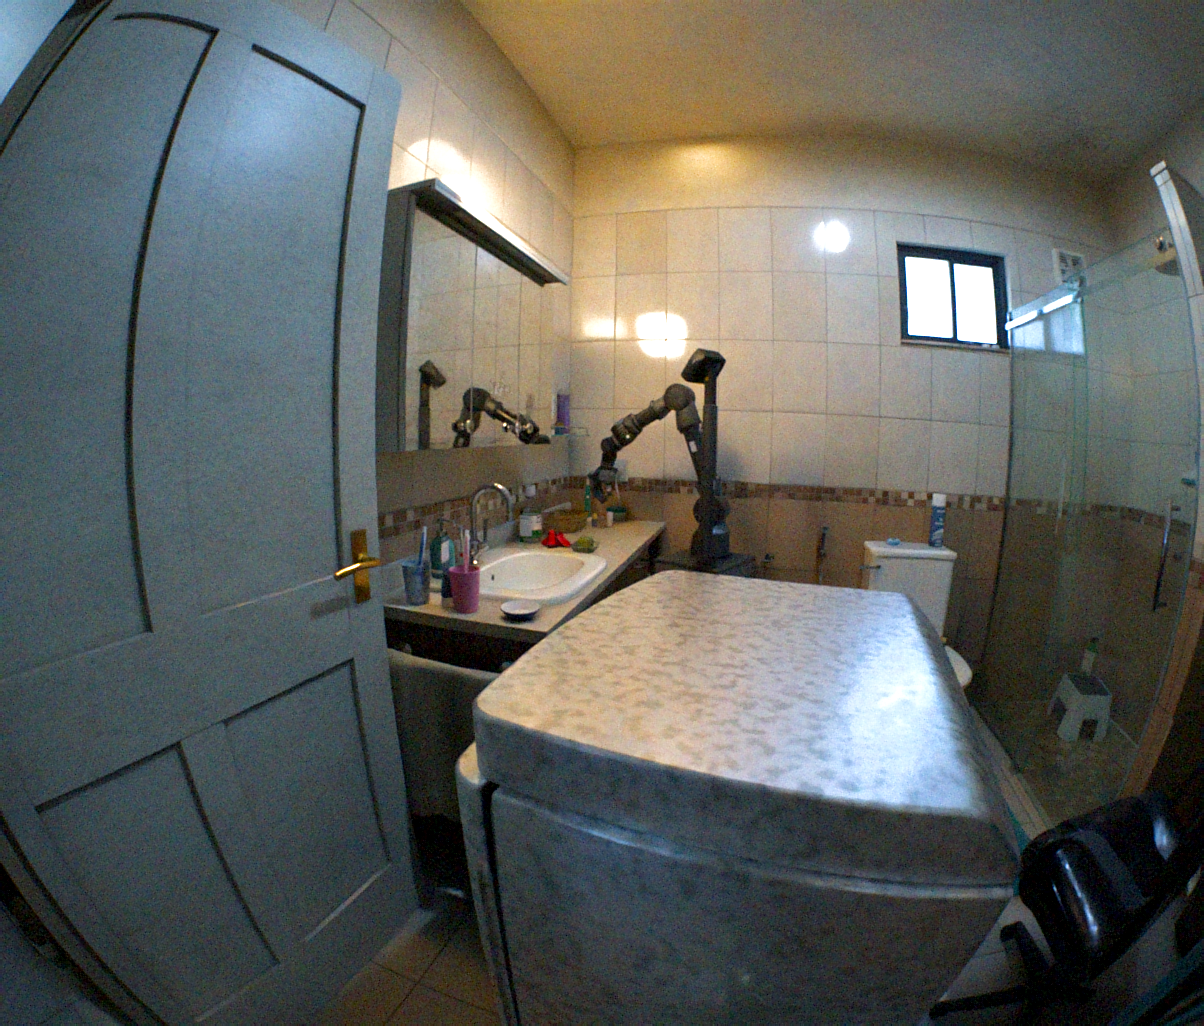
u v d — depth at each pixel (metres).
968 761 0.411
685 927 0.446
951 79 1.371
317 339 0.872
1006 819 0.366
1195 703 0.664
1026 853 0.688
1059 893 0.525
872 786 0.396
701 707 0.563
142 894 0.449
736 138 2.208
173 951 0.450
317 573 0.916
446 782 1.160
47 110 0.169
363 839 1.002
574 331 2.557
